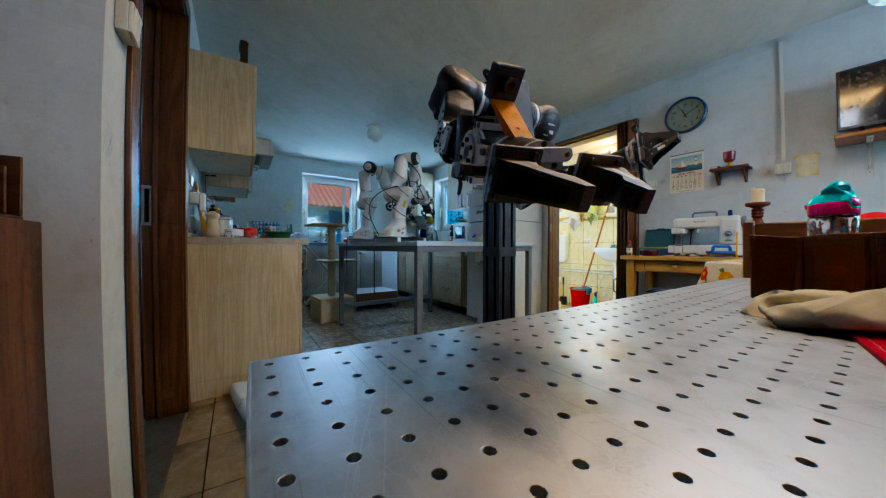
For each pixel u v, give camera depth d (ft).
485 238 2.619
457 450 0.407
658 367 0.686
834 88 5.206
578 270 13.831
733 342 0.857
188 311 4.870
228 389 5.191
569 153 0.898
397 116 9.903
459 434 0.443
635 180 0.734
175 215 4.498
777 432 0.429
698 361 0.717
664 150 2.186
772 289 1.591
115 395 1.989
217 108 5.236
